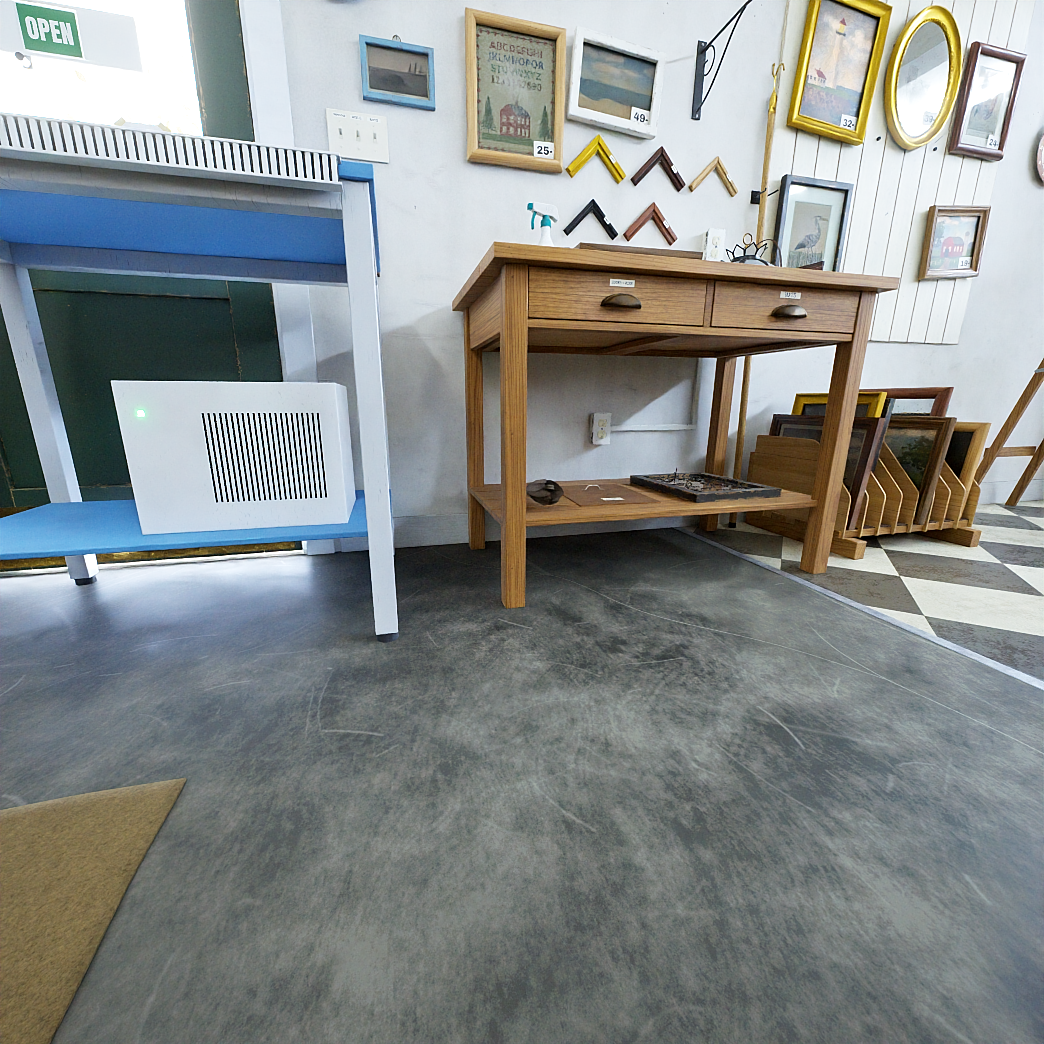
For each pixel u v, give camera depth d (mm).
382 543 939
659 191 1578
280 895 485
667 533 1817
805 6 1542
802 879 502
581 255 965
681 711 774
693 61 1506
